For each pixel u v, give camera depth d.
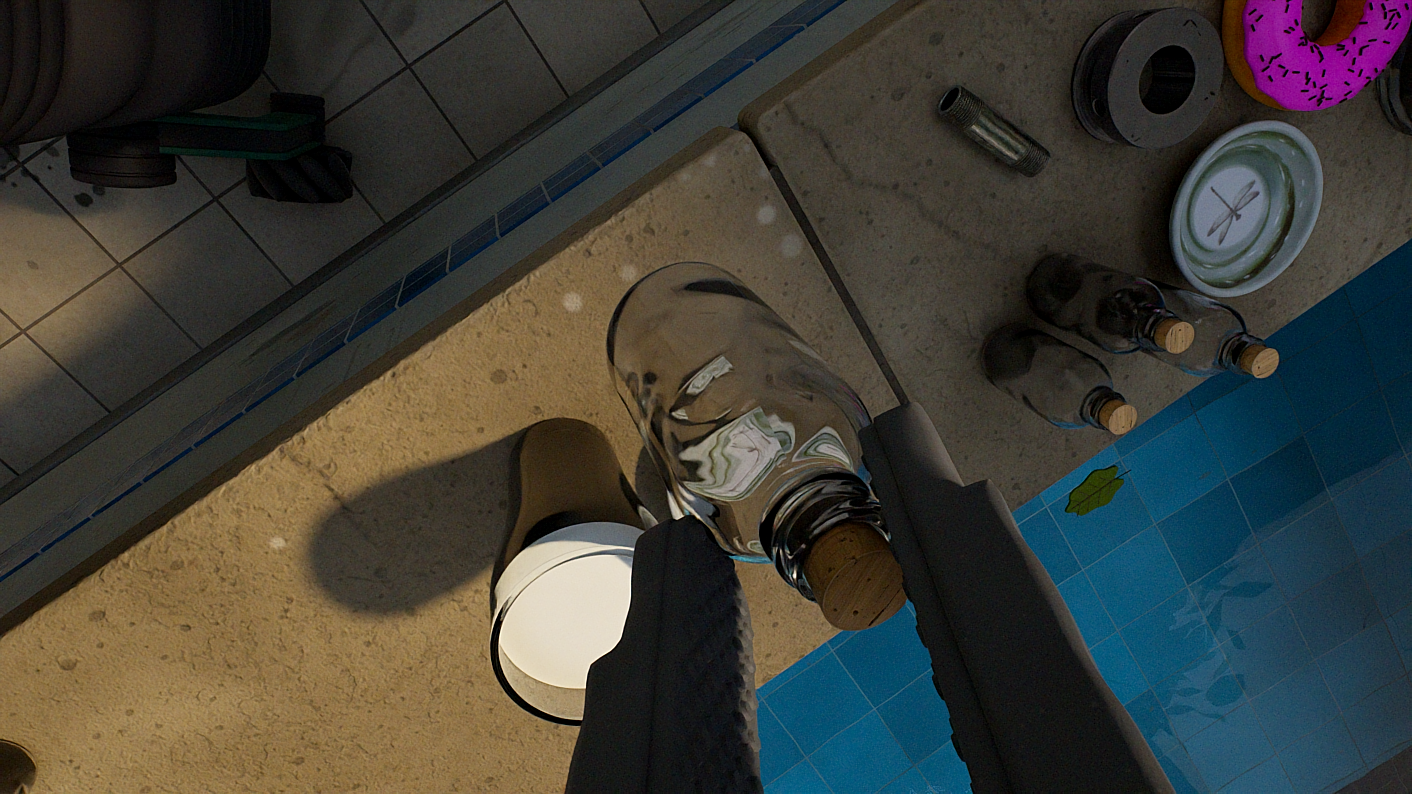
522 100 1.195
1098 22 0.457
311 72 1.124
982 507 0.112
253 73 0.794
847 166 0.452
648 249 0.441
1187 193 0.493
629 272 0.443
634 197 0.441
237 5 0.688
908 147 0.456
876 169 0.456
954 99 0.450
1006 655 0.090
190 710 0.469
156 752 0.473
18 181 1.089
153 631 0.449
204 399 0.874
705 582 0.144
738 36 0.853
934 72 0.446
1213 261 0.515
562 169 0.776
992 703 0.086
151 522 0.454
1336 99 0.472
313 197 1.068
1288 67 0.454
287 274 1.201
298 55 1.114
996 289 0.498
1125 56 0.433
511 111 1.197
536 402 0.455
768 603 0.535
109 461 0.892
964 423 0.525
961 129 0.450
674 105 0.724
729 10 1.053
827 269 0.474
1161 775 0.072
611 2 1.179
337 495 0.447
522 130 1.194
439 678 0.499
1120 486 0.738
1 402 1.171
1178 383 0.553
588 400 0.462
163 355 1.199
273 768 0.493
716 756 0.115
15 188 1.091
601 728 0.115
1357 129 0.518
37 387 1.176
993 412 0.527
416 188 1.202
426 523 0.464
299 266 1.201
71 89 0.594
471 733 0.517
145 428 0.939
